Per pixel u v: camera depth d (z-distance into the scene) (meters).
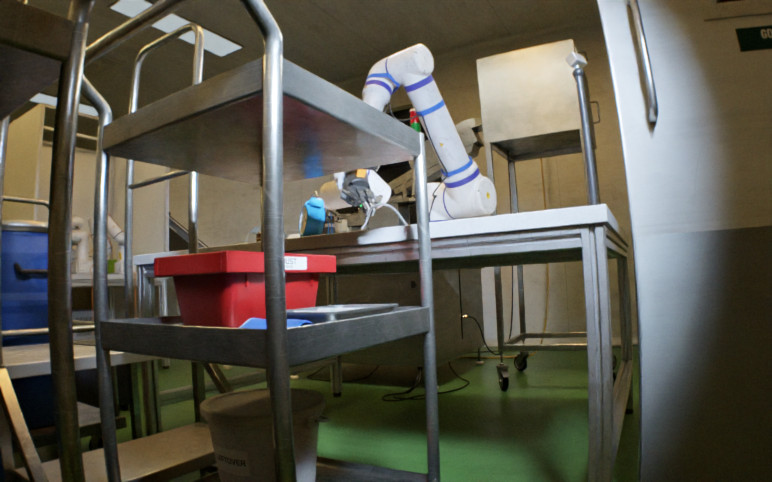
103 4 3.148
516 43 4.124
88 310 3.169
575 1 3.512
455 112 4.379
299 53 4.315
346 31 3.963
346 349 0.684
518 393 2.318
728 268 0.939
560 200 3.882
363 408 2.212
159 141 0.764
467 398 2.298
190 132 0.733
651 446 0.976
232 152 0.864
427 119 1.876
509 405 2.106
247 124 0.719
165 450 0.998
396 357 2.625
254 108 0.655
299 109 0.671
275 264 0.570
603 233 0.873
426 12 3.706
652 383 0.989
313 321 0.744
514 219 0.950
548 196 3.932
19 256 1.249
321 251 1.192
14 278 1.233
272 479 0.814
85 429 1.313
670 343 0.980
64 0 3.002
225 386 1.206
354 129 0.776
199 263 0.777
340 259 1.162
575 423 1.745
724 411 0.917
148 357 1.125
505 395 2.299
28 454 0.720
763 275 0.905
